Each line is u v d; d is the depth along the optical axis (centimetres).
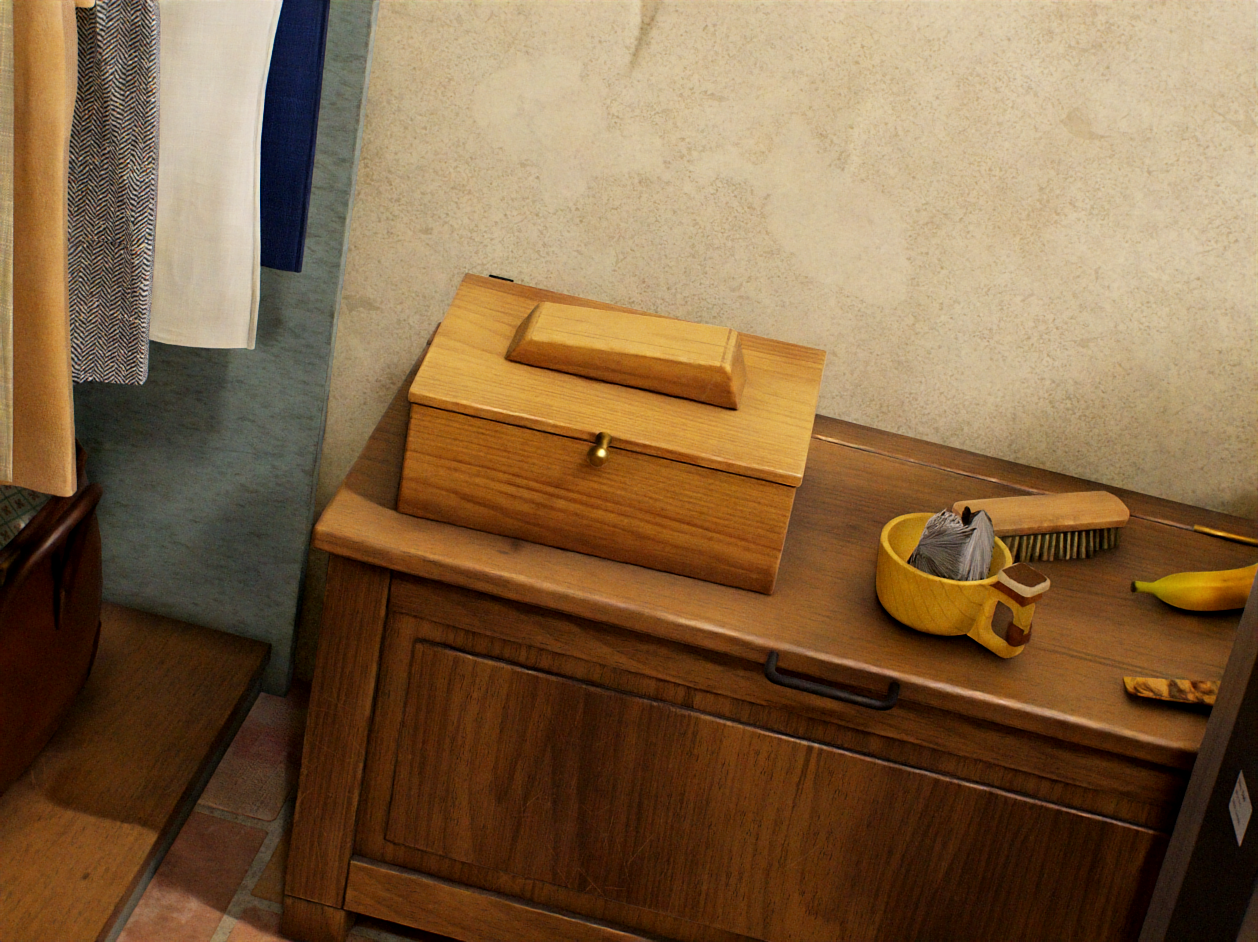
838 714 236.1
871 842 241.7
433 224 267.1
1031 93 249.8
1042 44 247.6
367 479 242.1
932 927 244.4
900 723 235.3
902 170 255.4
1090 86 248.4
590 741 242.7
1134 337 258.3
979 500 248.3
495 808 247.9
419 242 268.3
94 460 282.1
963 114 251.9
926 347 262.9
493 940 254.1
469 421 233.1
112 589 288.8
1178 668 237.5
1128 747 228.5
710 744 240.4
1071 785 235.9
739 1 251.2
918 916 244.2
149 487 282.3
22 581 240.0
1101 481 265.6
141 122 207.2
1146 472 264.2
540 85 258.6
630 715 240.7
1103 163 251.4
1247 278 253.6
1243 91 245.9
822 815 241.4
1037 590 229.0
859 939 246.5
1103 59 247.1
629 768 243.2
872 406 266.7
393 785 249.0
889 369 264.6
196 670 281.7
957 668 231.8
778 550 234.5
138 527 284.7
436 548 234.5
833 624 234.5
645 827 245.6
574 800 245.8
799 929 247.3
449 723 244.7
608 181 261.6
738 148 257.6
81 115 208.2
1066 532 249.2
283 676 289.5
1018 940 243.3
